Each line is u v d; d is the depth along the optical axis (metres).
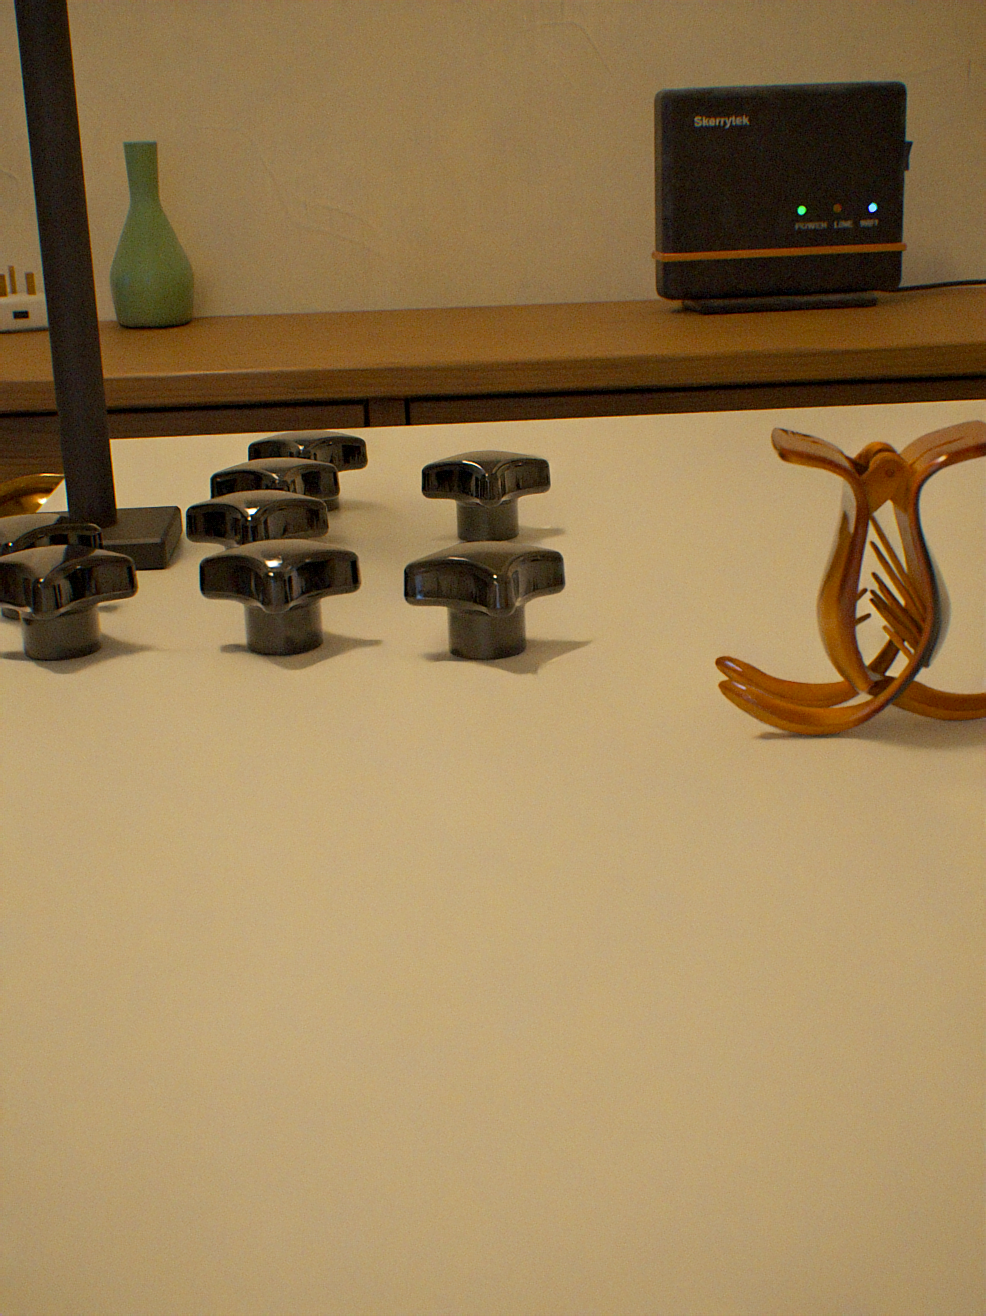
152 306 1.414
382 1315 0.250
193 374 1.181
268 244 1.511
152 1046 0.325
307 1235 0.268
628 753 0.463
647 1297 0.251
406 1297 0.253
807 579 0.624
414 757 0.465
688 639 0.559
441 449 0.889
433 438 0.920
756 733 0.474
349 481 0.820
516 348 1.231
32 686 0.536
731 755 0.459
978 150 1.505
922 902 0.371
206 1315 0.251
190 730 0.492
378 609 0.606
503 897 0.381
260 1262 0.262
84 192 0.657
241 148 1.488
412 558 0.674
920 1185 0.275
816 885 0.381
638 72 1.480
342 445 0.751
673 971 0.346
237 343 1.315
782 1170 0.280
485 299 1.529
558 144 1.494
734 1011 0.330
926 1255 0.258
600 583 0.629
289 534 0.631
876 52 1.481
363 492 0.795
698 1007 0.332
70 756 0.475
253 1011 0.336
